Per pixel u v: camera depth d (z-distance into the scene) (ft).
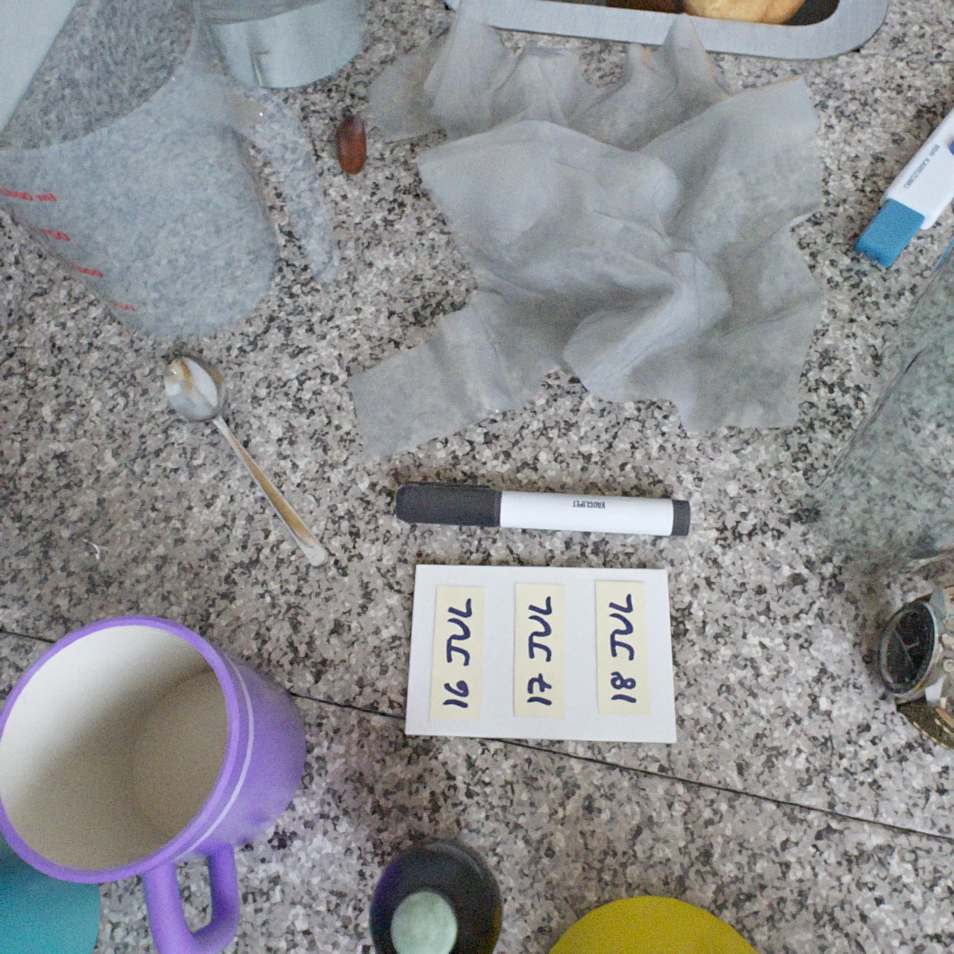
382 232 1.461
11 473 1.307
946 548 1.186
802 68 1.567
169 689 1.137
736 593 1.175
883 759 1.079
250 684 0.927
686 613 1.167
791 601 1.167
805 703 1.111
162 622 0.877
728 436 1.272
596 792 1.080
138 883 1.063
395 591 1.200
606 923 0.982
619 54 1.605
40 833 0.837
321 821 1.082
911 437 1.257
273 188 1.513
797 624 1.153
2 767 0.836
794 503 1.224
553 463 1.268
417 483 1.225
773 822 1.056
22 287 1.429
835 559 1.188
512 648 1.140
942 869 1.026
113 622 0.879
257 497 1.270
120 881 1.065
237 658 0.979
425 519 1.200
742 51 1.585
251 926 1.037
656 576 1.170
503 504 1.185
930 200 1.375
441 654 1.139
